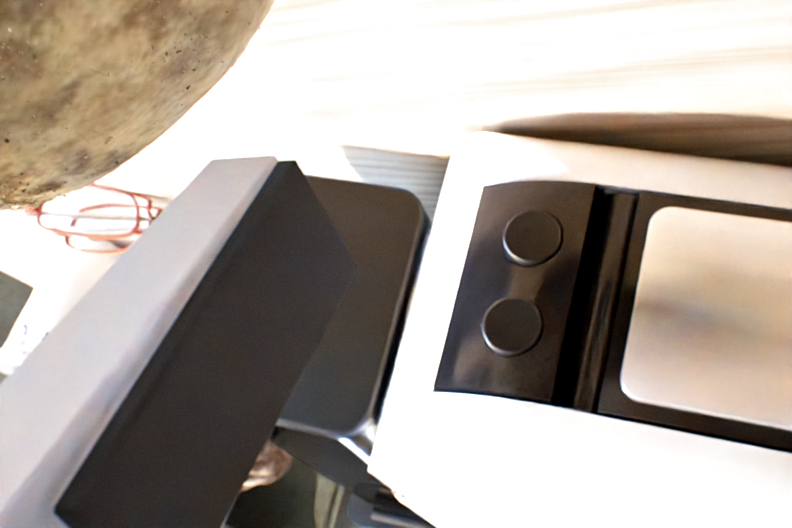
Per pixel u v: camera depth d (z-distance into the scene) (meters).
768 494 0.248
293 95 0.338
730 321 0.259
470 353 0.278
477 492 0.284
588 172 0.287
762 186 0.275
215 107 0.363
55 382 0.068
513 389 0.267
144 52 0.130
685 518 0.258
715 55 0.257
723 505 0.252
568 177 0.288
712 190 0.276
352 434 0.326
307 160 0.386
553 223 0.280
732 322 0.259
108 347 0.069
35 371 0.070
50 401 0.066
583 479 0.263
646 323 0.264
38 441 0.063
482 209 0.298
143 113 0.141
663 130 0.298
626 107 0.291
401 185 0.386
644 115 0.293
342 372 0.331
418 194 0.390
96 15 0.122
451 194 0.322
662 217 0.273
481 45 0.280
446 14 0.271
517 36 0.272
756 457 0.248
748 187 0.275
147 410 0.067
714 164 0.286
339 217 0.353
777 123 0.279
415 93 0.316
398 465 0.286
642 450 0.256
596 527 0.286
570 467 0.263
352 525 3.261
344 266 0.086
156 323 0.070
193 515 0.070
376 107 0.331
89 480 0.063
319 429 0.326
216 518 0.072
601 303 0.273
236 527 3.315
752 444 0.252
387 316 0.335
